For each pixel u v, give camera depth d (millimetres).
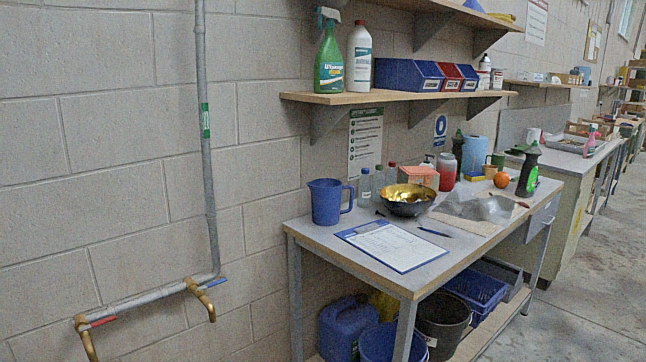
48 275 857
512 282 2186
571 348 1892
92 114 845
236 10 1032
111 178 920
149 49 898
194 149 1068
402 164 1804
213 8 983
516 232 1636
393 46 1541
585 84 3441
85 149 855
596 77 4679
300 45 1223
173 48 942
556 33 3008
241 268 1302
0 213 753
